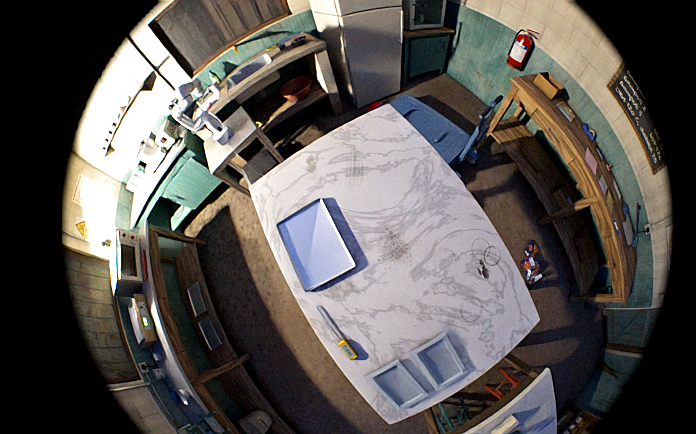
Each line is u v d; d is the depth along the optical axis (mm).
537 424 331
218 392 955
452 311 521
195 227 1700
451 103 1728
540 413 366
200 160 1178
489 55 1135
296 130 1809
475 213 581
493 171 1511
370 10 757
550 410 344
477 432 437
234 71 1031
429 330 515
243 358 1202
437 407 1087
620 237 451
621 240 443
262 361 1313
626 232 419
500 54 1014
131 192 932
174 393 443
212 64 844
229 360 1128
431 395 454
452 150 1397
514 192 1447
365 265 579
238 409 983
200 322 1221
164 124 774
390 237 591
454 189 605
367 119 702
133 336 444
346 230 608
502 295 510
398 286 556
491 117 1654
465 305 520
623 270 390
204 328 1207
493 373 1103
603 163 581
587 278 951
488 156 1548
